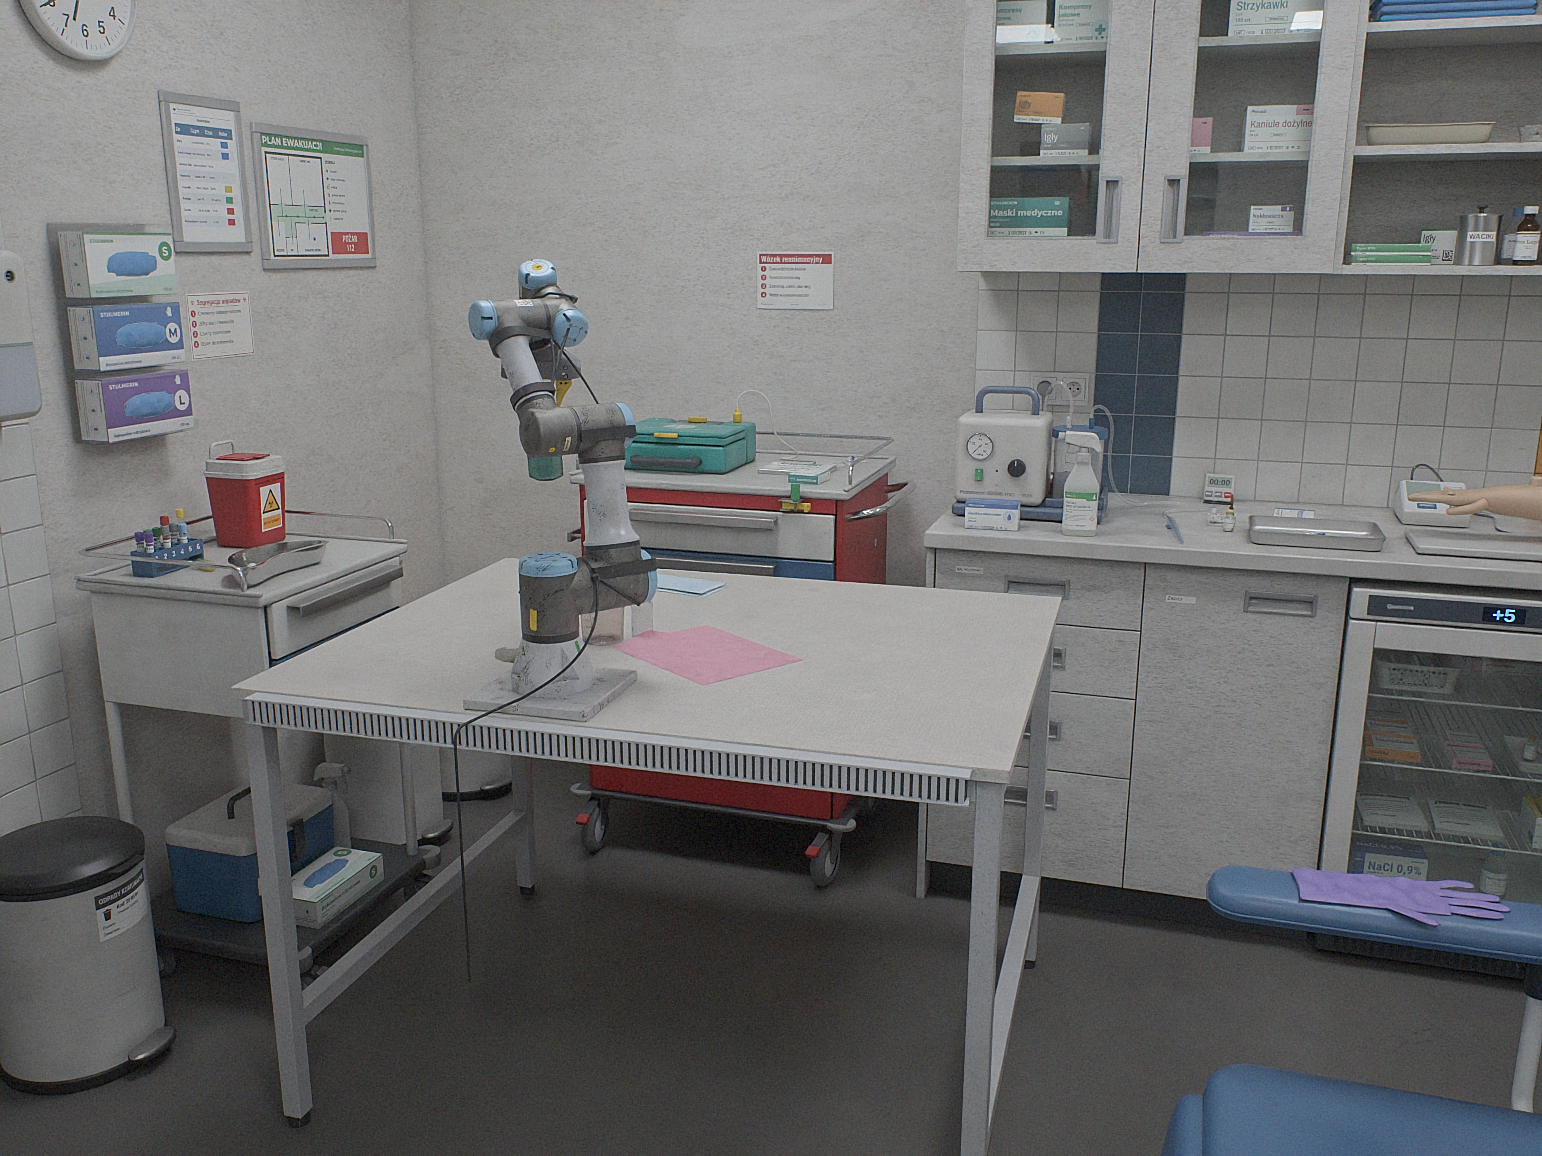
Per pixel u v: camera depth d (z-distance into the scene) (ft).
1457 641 8.580
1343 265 9.157
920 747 6.129
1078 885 10.119
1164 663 9.292
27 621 8.448
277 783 7.163
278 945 7.328
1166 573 9.143
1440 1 8.741
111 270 8.589
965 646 7.682
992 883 6.039
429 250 12.431
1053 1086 8.001
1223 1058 8.278
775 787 10.493
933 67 10.659
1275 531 9.479
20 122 8.149
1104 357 10.747
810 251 11.316
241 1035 8.512
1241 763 9.288
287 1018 7.436
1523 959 5.106
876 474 10.556
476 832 11.469
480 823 11.648
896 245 11.080
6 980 7.753
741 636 7.876
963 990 9.034
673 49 11.276
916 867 10.827
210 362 9.870
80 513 8.819
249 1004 8.861
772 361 11.648
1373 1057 8.289
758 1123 7.661
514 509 12.796
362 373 11.672
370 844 10.221
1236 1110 5.109
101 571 8.626
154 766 9.638
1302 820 9.249
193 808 10.058
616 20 11.370
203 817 9.216
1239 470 10.628
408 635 7.892
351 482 11.639
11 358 7.688
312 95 10.746
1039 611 8.422
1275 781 9.244
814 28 10.875
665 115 11.431
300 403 10.896
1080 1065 8.206
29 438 8.357
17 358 7.727
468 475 12.866
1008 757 6.009
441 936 9.737
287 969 7.365
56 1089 7.896
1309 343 10.251
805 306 11.431
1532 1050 5.311
